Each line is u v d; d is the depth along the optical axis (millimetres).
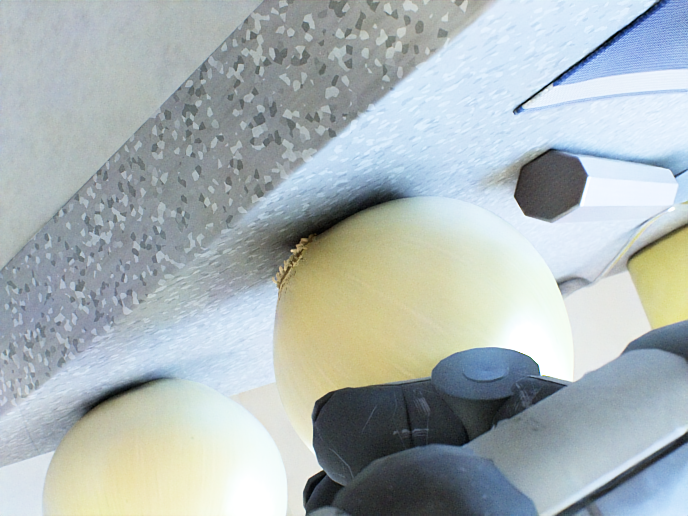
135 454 388
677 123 432
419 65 249
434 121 290
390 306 297
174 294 331
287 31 272
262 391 1201
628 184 412
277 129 278
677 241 745
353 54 260
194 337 396
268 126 280
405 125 282
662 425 176
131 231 320
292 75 273
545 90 306
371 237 312
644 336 208
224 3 340
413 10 247
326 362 303
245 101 284
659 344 197
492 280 303
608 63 309
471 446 179
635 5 277
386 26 253
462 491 163
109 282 329
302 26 268
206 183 297
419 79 256
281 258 349
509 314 302
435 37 245
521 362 261
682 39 321
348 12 259
